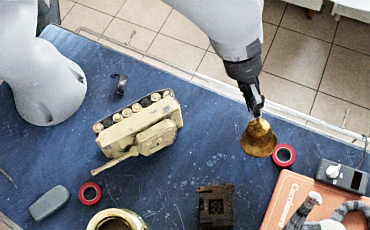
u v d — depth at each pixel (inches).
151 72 46.36
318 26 76.66
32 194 39.88
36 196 39.64
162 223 34.88
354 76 67.44
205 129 40.08
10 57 34.91
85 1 98.15
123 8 93.54
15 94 43.54
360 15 70.34
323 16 77.84
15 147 44.12
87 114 44.79
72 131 43.81
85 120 44.34
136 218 32.73
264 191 34.27
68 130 44.01
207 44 81.18
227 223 31.73
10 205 39.55
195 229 33.72
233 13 23.48
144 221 33.23
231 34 24.33
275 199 32.95
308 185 32.83
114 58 49.01
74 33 55.66
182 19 87.08
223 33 24.37
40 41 42.81
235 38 24.64
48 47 42.26
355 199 30.50
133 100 44.53
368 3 10.83
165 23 87.55
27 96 42.15
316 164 34.39
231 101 41.34
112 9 94.20
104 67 48.50
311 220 28.84
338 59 70.69
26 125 45.73
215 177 36.51
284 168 35.13
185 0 23.96
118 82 45.43
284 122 38.15
